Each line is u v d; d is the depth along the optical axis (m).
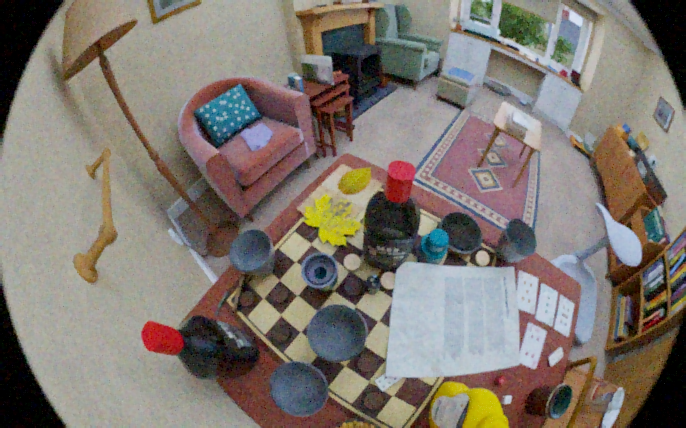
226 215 1.438
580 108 1.552
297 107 1.183
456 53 2.481
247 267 0.398
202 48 0.979
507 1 1.477
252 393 0.283
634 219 0.627
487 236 0.441
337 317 0.339
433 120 1.987
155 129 1.011
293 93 1.174
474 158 1.647
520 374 0.256
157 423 0.094
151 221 0.778
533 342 0.287
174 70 0.911
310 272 0.376
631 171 0.708
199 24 0.842
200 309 0.375
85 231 0.214
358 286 0.394
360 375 0.307
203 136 1.190
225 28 1.010
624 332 0.425
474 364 0.292
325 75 1.315
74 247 0.156
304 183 1.563
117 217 0.421
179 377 0.215
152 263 0.486
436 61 2.404
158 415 0.107
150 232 0.663
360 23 1.724
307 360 0.325
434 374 0.294
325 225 0.476
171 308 0.397
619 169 0.920
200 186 1.537
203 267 1.085
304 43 1.505
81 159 0.298
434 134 1.847
